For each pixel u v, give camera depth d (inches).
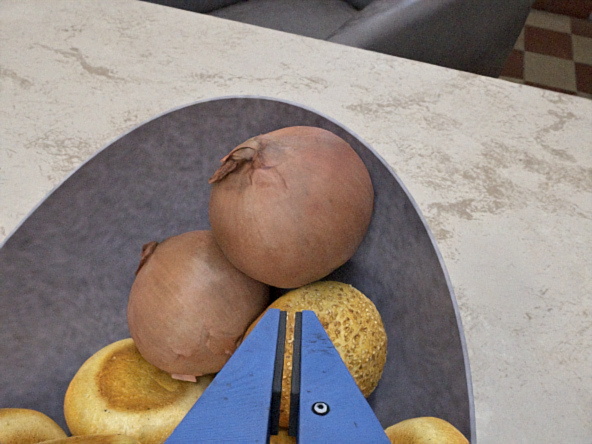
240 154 7.32
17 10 19.52
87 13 19.66
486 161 15.93
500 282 13.22
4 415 7.75
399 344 9.24
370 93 17.65
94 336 10.20
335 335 8.00
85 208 9.36
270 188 7.08
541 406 11.29
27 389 9.19
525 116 17.38
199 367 8.52
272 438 8.21
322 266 7.57
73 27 19.04
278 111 9.11
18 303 8.94
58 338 9.67
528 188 15.32
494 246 13.92
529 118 17.33
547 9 82.07
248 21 41.62
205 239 8.82
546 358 11.99
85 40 18.59
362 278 9.97
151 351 8.36
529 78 71.10
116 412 8.23
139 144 9.26
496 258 13.68
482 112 17.37
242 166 7.42
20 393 9.07
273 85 17.62
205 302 8.10
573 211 14.86
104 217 9.70
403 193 8.53
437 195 14.94
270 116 9.24
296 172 7.12
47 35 18.64
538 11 82.40
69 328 9.82
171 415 8.48
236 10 43.28
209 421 3.69
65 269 9.53
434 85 18.14
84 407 8.29
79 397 8.47
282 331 5.04
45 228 8.95
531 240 14.12
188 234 9.02
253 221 7.12
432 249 8.29
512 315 12.64
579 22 81.08
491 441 10.77
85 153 15.16
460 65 36.95
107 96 16.77
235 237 7.37
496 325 12.45
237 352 4.56
